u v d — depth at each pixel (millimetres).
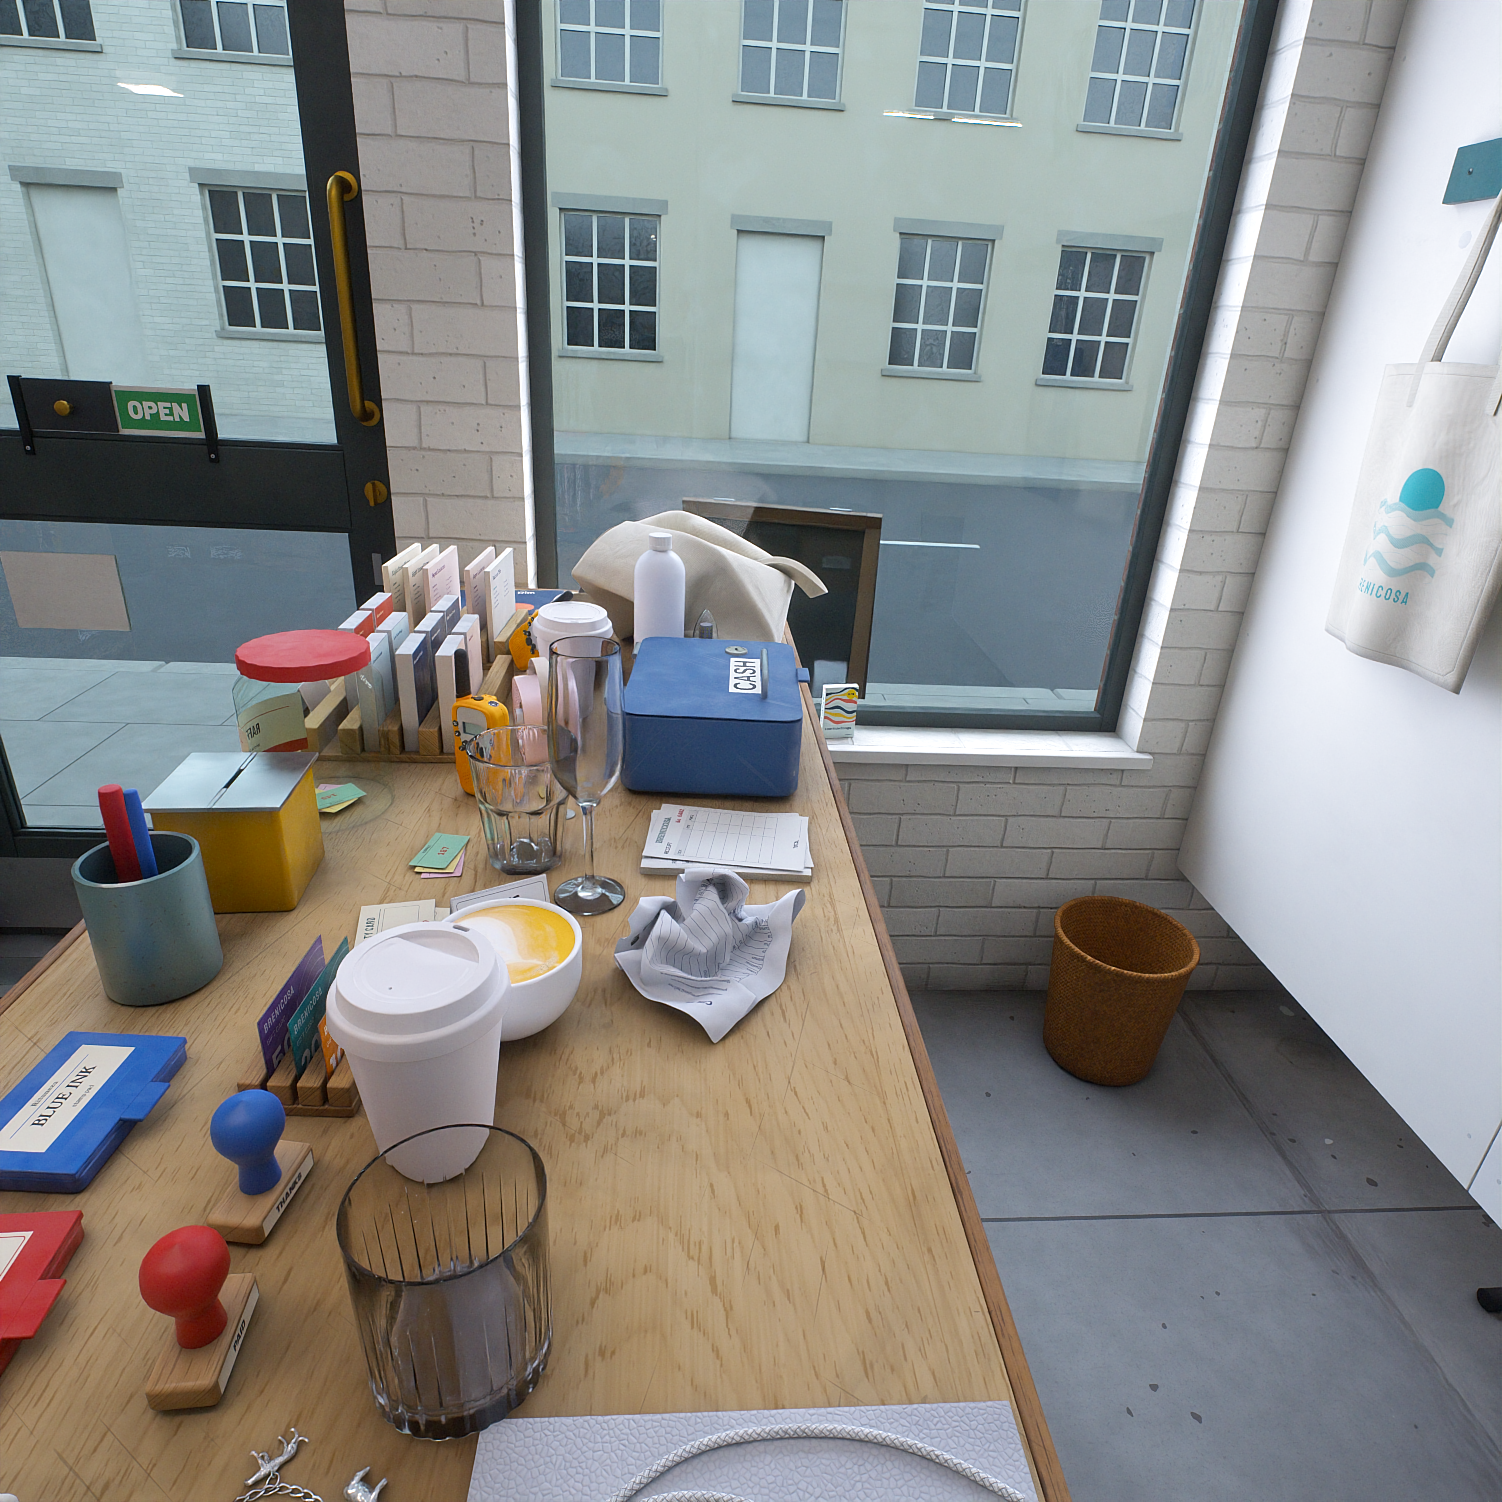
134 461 1704
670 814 892
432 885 774
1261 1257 1525
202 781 714
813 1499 376
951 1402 418
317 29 1464
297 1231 477
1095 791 1931
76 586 1804
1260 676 1736
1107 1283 1467
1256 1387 1328
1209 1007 2112
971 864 1983
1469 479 1199
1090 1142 1730
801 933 742
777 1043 625
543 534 1739
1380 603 1319
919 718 1946
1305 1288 1477
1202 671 1837
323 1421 395
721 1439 391
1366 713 1463
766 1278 469
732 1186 518
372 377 1674
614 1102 569
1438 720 1322
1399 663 1319
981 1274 477
